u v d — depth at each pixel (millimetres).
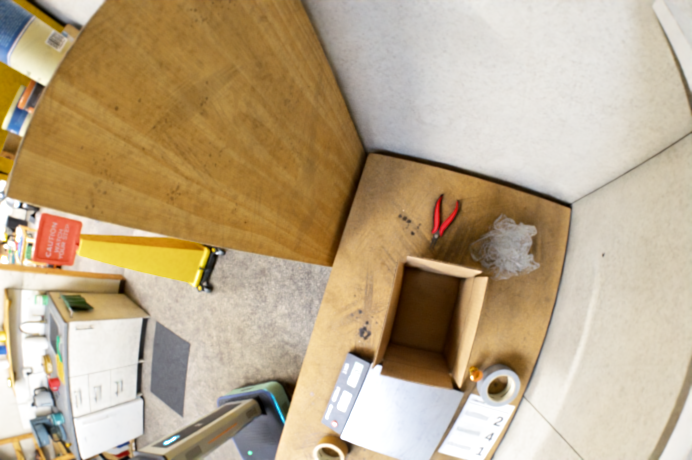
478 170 707
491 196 677
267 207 407
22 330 910
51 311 1190
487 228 668
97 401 1367
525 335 603
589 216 530
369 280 718
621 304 342
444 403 584
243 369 1714
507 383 593
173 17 148
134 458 647
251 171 343
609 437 234
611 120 294
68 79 93
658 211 277
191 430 945
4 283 861
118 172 164
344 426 659
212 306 1838
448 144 631
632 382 244
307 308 1676
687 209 204
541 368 563
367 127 681
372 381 633
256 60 271
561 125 381
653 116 222
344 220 814
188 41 176
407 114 562
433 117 539
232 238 345
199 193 266
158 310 1971
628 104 241
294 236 526
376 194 748
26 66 83
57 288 1377
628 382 253
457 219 690
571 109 330
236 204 334
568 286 567
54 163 107
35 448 819
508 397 545
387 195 741
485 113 455
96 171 144
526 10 207
